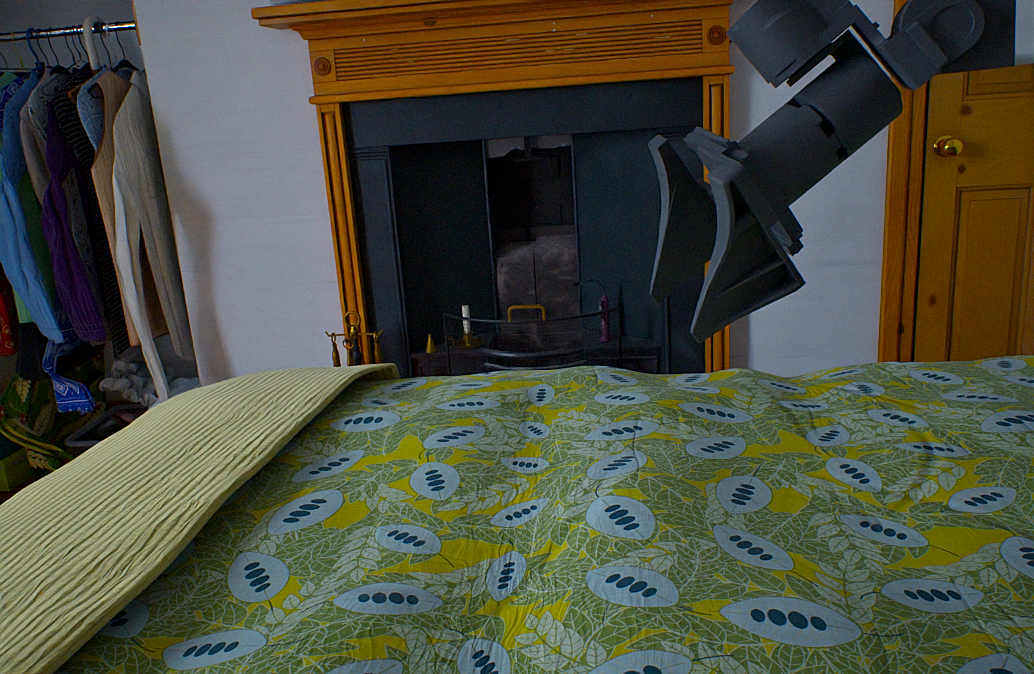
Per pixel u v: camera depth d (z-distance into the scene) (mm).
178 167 2430
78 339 2622
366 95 2247
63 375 2788
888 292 2257
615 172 2384
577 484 823
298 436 1028
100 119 2360
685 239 628
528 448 956
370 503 840
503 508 819
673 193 612
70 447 2813
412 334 2500
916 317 2287
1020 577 635
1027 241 2205
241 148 2392
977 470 803
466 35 2186
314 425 1060
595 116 2228
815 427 964
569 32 2155
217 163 2413
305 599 680
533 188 2652
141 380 2701
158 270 2476
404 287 2436
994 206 2189
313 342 2526
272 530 797
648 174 2307
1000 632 576
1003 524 710
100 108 2358
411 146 2385
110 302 2491
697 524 730
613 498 774
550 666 576
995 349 2287
